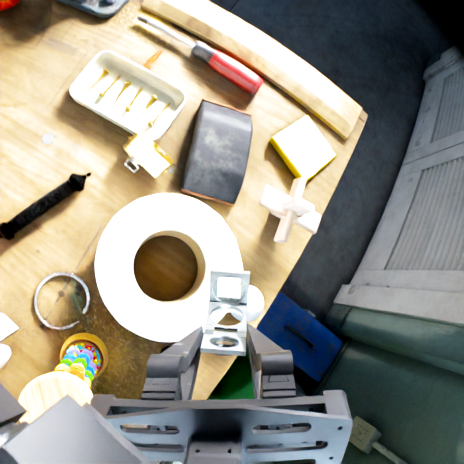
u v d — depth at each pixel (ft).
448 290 2.350
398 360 2.901
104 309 1.537
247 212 1.480
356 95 4.117
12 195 1.537
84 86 1.480
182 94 1.419
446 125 3.131
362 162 4.180
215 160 1.363
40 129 1.515
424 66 3.933
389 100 4.068
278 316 3.974
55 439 0.335
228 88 1.454
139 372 1.541
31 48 1.497
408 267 3.191
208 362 1.521
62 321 1.550
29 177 1.529
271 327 3.986
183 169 1.488
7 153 1.529
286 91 1.422
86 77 1.466
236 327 0.933
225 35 1.390
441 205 2.922
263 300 1.389
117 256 1.349
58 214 1.529
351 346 3.849
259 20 4.154
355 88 4.110
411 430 2.249
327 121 1.405
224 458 0.565
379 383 3.013
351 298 3.910
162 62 1.466
